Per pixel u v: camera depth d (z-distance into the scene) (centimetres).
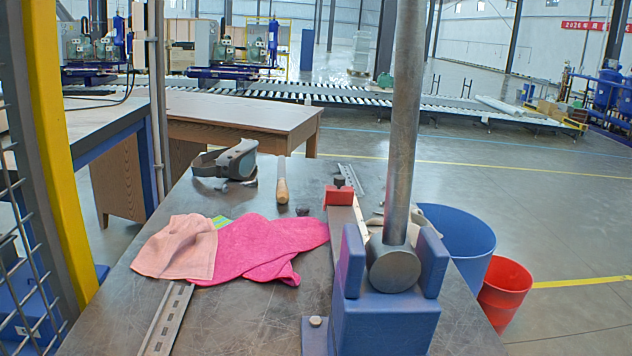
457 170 354.5
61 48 475.1
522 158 424.0
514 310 138.2
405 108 26.1
